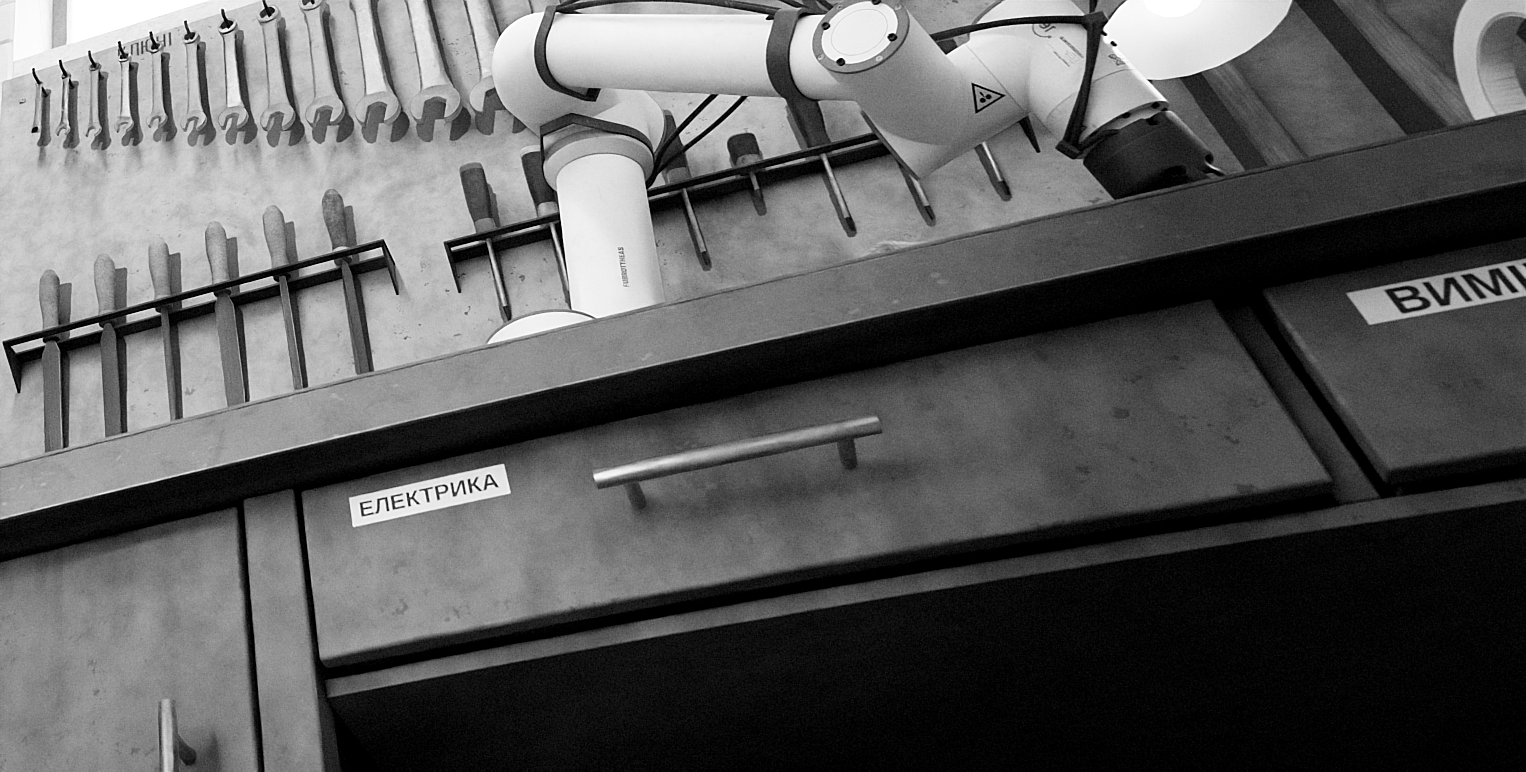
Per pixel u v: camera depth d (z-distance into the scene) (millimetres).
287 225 2111
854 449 983
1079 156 1382
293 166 2177
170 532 1144
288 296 1995
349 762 1130
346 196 2106
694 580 985
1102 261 972
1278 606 970
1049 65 1371
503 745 1103
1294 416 949
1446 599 965
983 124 1407
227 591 1096
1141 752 1118
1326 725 1087
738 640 998
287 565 1092
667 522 1014
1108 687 1047
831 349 1026
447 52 2209
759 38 1449
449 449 1101
